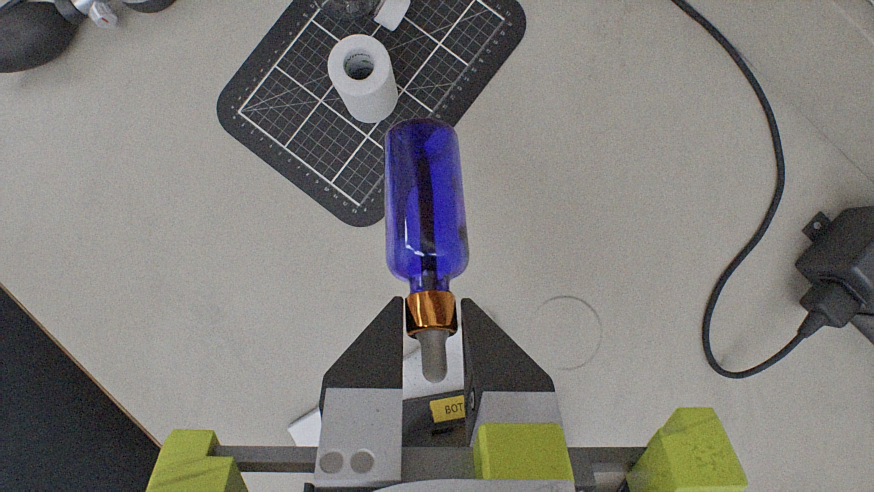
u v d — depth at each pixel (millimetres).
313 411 418
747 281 426
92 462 457
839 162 428
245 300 427
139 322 427
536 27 431
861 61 347
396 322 195
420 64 428
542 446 130
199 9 432
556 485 123
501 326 426
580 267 427
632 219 427
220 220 428
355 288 427
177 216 429
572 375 425
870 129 385
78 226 429
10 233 429
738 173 428
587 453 144
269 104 427
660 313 426
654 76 430
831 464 423
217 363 426
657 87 429
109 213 429
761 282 426
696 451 138
